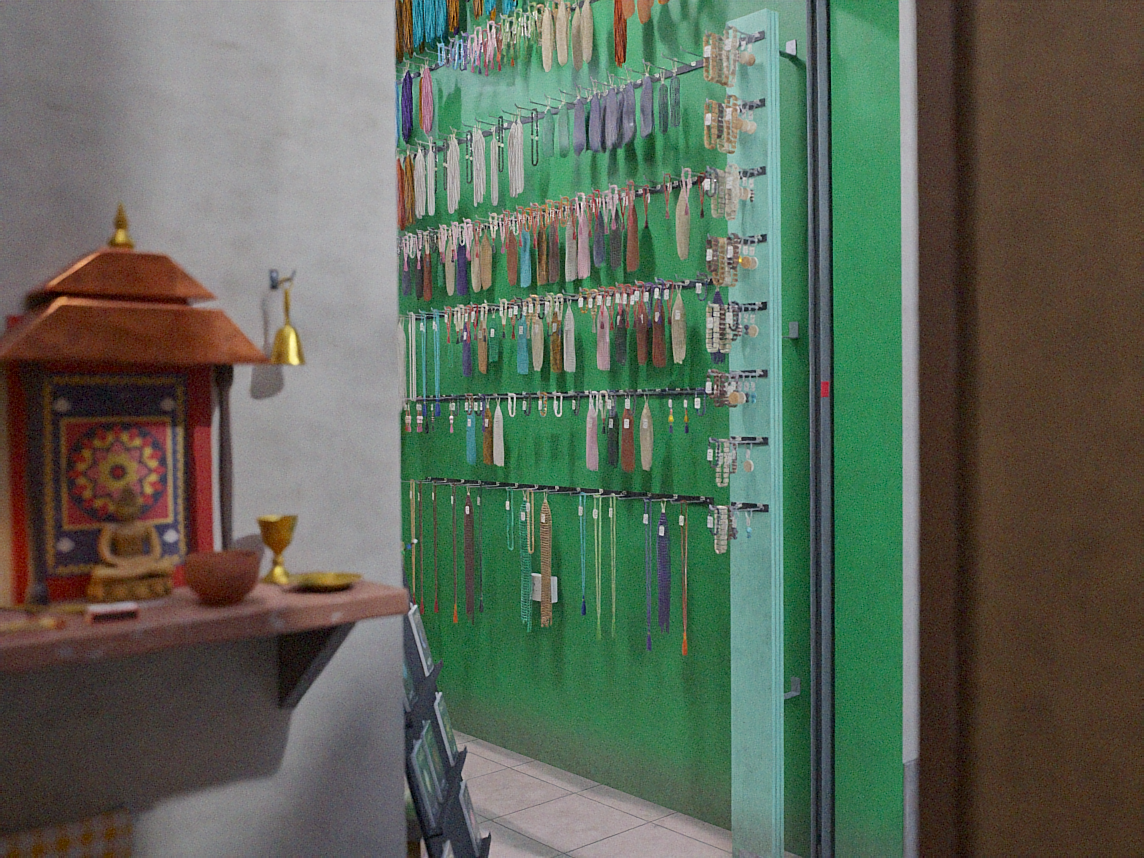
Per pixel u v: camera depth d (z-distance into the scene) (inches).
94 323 50.86
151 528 55.32
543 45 146.33
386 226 66.76
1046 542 36.42
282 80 62.09
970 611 38.55
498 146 148.71
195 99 58.73
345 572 58.66
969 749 38.68
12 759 52.94
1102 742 35.13
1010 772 37.53
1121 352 34.44
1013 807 37.47
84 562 54.70
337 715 64.85
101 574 52.94
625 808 132.26
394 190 67.11
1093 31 34.80
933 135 38.29
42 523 50.80
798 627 116.87
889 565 106.51
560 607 146.35
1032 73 36.37
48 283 51.22
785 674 118.31
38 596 50.49
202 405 58.72
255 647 61.37
